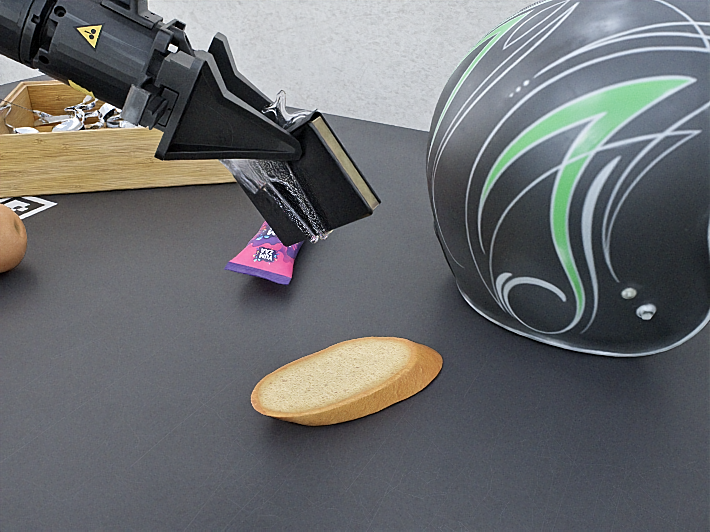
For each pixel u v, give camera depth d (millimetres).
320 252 686
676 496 412
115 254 681
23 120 945
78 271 651
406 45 1128
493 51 495
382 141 988
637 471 429
